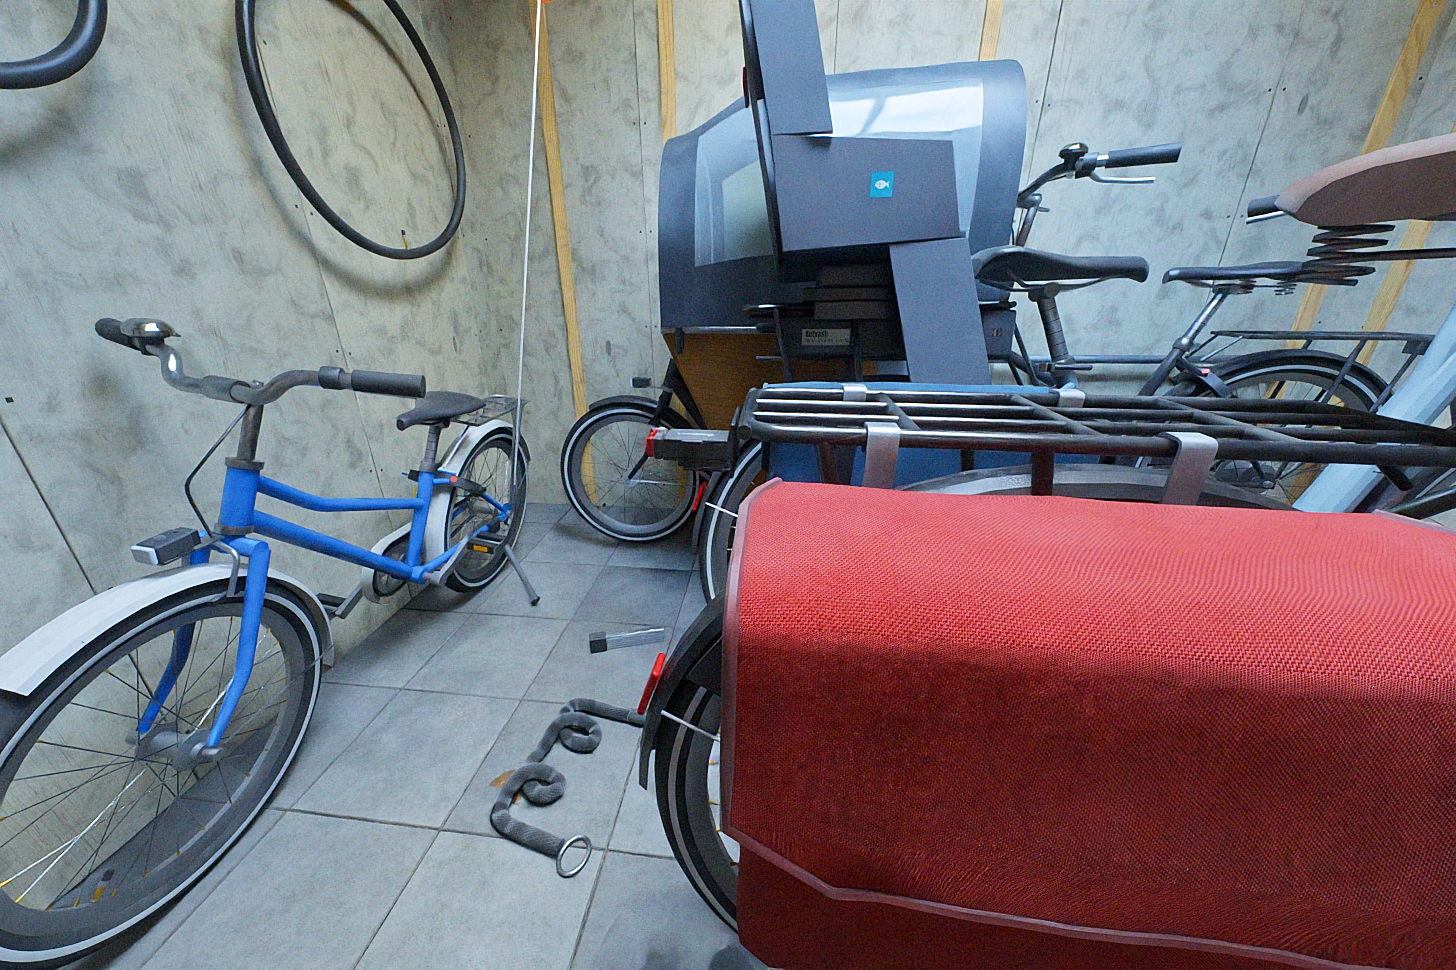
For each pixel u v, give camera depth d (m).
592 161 1.684
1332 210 0.321
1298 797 0.179
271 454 1.084
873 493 0.259
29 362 0.728
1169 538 0.204
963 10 1.426
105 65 0.799
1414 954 0.189
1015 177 1.002
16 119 0.708
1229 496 0.343
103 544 0.816
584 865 0.812
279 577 0.834
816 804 0.207
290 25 1.094
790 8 0.668
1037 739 0.185
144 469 0.866
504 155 1.710
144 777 0.880
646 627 1.389
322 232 1.187
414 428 1.512
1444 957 0.189
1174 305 1.625
